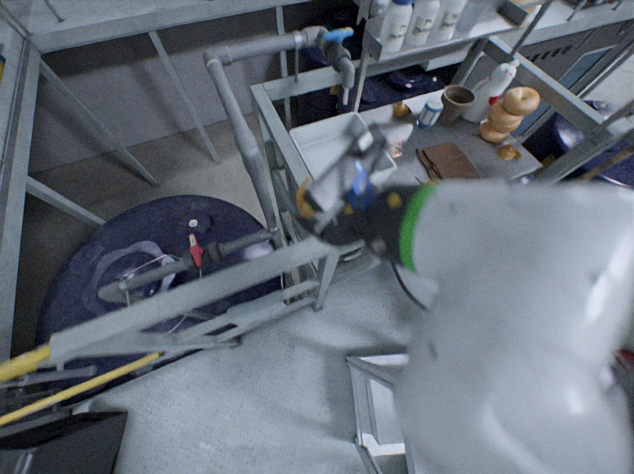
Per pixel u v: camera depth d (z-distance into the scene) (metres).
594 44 3.842
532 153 3.542
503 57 0.794
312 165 0.777
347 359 1.266
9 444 0.850
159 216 1.805
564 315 0.128
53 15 2.888
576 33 3.434
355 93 0.792
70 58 3.927
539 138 3.467
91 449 0.972
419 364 0.170
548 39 3.314
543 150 3.362
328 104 4.414
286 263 0.460
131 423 1.192
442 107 0.781
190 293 0.434
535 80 0.737
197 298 0.430
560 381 0.124
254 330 1.387
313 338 1.373
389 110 0.901
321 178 0.239
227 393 1.253
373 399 1.040
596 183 2.952
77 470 0.909
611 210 0.131
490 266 0.155
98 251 1.649
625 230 0.127
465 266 0.171
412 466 0.487
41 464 0.785
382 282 1.516
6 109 2.116
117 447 1.106
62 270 1.721
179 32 4.209
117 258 1.441
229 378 1.283
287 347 1.351
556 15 3.041
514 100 0.714
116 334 0.415
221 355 1.329
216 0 3.074
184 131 5.846
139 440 1.164
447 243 0.185
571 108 0.683
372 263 1.390
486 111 0.828
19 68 2.426
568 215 0.138
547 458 0.115
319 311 1.437
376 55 0.631
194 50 4.525
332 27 3.840
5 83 2.205
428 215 0.200
